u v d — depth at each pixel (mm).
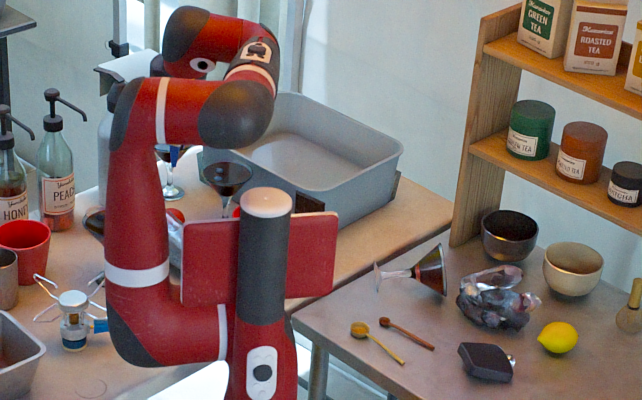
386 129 3288
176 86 2048
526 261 2783
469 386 2414
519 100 2934
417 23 3101
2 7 3850
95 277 2624
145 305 2184
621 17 2414
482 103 2647
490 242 2732
